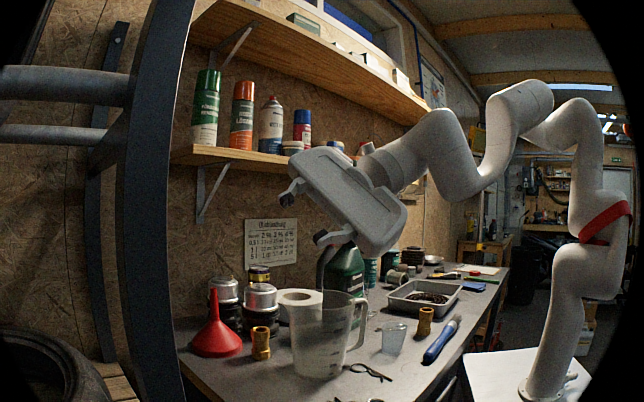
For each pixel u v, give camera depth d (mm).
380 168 438
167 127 229
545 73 2314
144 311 215
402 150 453
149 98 214
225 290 700
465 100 2733
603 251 304
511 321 2494
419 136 422
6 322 357
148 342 215
